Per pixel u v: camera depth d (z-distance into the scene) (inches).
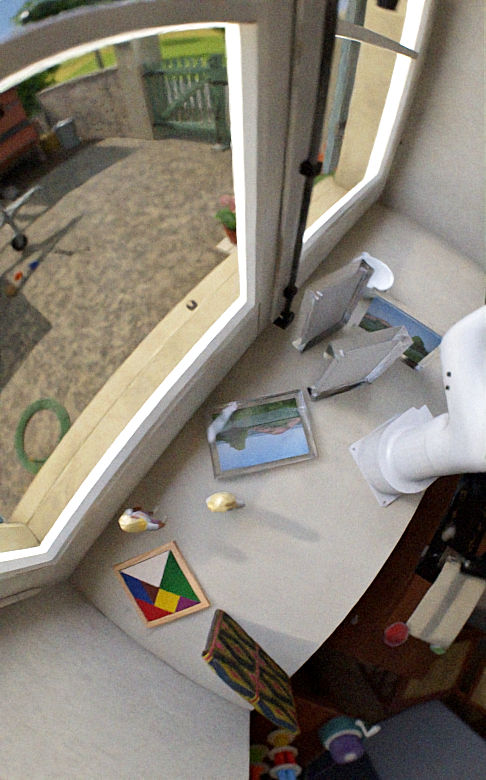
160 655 13.88
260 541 16.84
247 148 7.27
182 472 18.43
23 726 3.18
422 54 8.06
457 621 18.63
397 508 17.11
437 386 19.99
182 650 14.10
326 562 16.18
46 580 11.45
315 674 27.07
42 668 7.10
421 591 20.64
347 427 19.17
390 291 23.11
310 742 14.74
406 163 21.49
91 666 9.54
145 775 3.78
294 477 18.17
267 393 20.13
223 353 15.92
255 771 10.71
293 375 20.53
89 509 12.55
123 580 15.47
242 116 6.12
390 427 16.09
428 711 26.35
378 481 16.13
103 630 13.33
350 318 22.10
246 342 18.21
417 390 19.92
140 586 15.40
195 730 8.34
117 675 10.08
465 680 30.61
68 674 7.89
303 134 7.54
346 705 34.68
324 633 14.36
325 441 18.90
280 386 20.28
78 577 15.77
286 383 20.34
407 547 22.43
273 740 15.00
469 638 25.47
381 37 5.20
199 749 6.83
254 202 9.46
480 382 8.67
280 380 20.43
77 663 9.08
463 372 9.36
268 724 16.35
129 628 14.58
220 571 16.20
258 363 20.90
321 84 5.41
